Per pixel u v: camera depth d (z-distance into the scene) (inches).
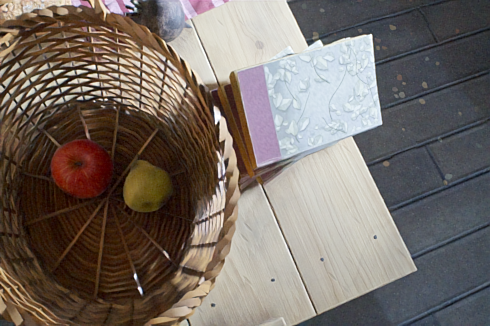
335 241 25.00
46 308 18.37
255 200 25.09
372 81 22.35
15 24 19.87
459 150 66.31
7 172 22.52
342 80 21.70
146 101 25.96
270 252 24.35
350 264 24.73
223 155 19.69
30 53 21.30
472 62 71.24
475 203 64.12
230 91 20.81
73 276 22.53
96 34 21.46
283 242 24.60
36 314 17.67
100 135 24.85
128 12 25.15
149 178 21.97
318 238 24.93
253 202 25.04
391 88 67.90
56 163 21.78
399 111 66.91
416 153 65.28
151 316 18.62
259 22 28.50
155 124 25.00
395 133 65.73
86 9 20.58
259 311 23.38
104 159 22.23
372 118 22.75
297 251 24.56
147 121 25.46
